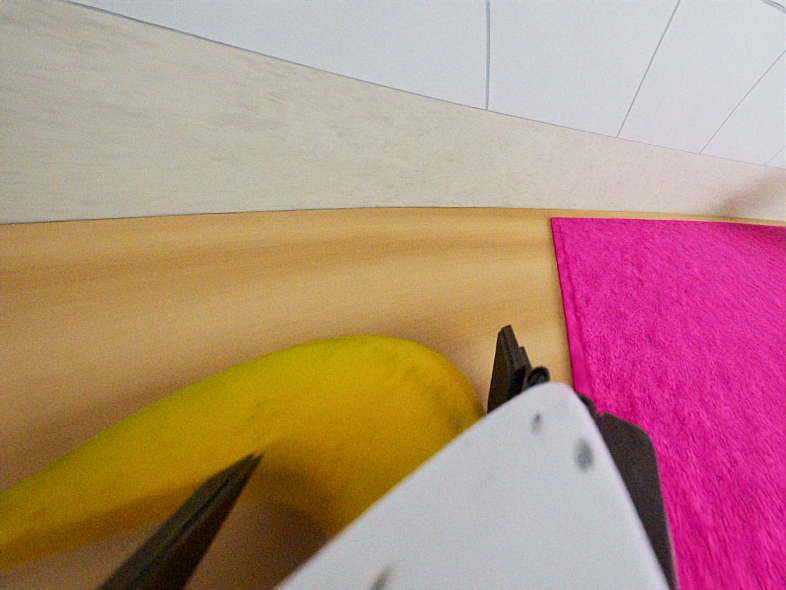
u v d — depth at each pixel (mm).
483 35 143
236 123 147
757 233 368
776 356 190
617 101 198
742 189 359
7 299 135
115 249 151
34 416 112
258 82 138
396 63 142
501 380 100
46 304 134
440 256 170
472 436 59
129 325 128
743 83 226
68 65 130
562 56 162
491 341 135
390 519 51
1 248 149
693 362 160
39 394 115
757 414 153
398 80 147
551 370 133
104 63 131
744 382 164
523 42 150
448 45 142
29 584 94
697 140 260
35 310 132
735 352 178
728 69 211
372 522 51
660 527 65
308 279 145
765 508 127
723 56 201
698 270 241
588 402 85
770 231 390
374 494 85
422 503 51
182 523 75
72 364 120
